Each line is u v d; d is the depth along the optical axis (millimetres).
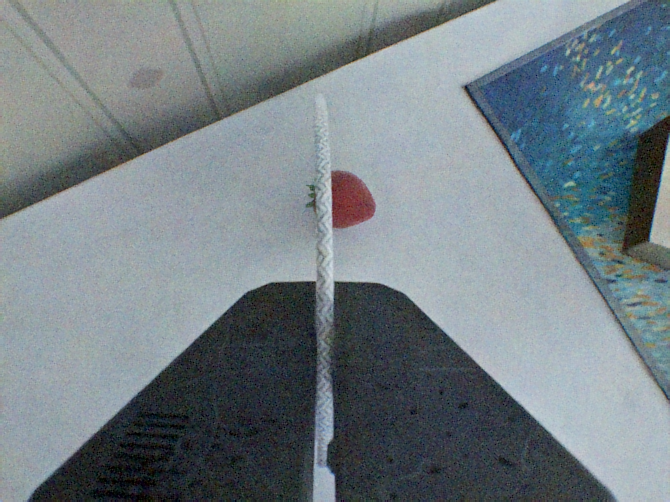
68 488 62
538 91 238
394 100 236
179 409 76
